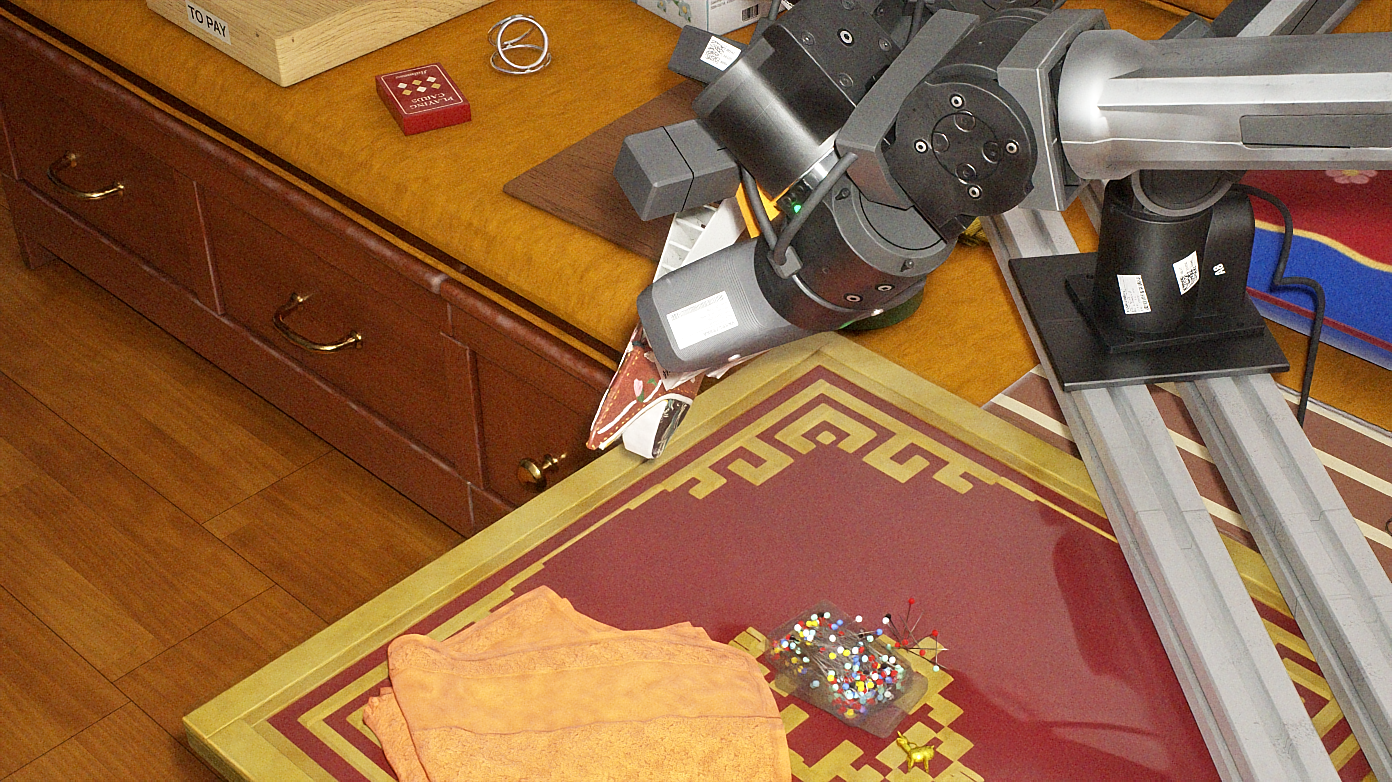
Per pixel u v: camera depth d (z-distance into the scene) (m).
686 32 1.132
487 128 1.920
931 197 0.799
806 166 0.831
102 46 2.148
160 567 2.121
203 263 2.211
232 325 2.230
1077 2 2.098
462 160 1.876
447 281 1.856
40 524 2.179
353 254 1.967
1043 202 0.782
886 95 0.806
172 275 2.298
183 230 2.228
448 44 2.055
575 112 1.939
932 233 0.844
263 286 2.151
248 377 2.255
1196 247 1.241
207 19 2.041
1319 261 1.553
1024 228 1.387
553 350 1.772
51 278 2.554
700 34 1.126
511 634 1.120
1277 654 1.061
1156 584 1.125
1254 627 1.076
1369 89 0.699
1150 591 1.137
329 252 1.999
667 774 1.029
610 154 1.866
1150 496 1.162
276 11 2.104
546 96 1.966
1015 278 1.333
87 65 2.200
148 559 2.131
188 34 2.089
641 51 2.033
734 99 0.831
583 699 1.058
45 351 2.430
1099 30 0.772
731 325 0.903
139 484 2.229
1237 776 1.027
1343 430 1.524
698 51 1.125
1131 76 0.749
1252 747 1.009
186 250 2.244
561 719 1.047
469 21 2.093
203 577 2.107
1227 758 1.037
